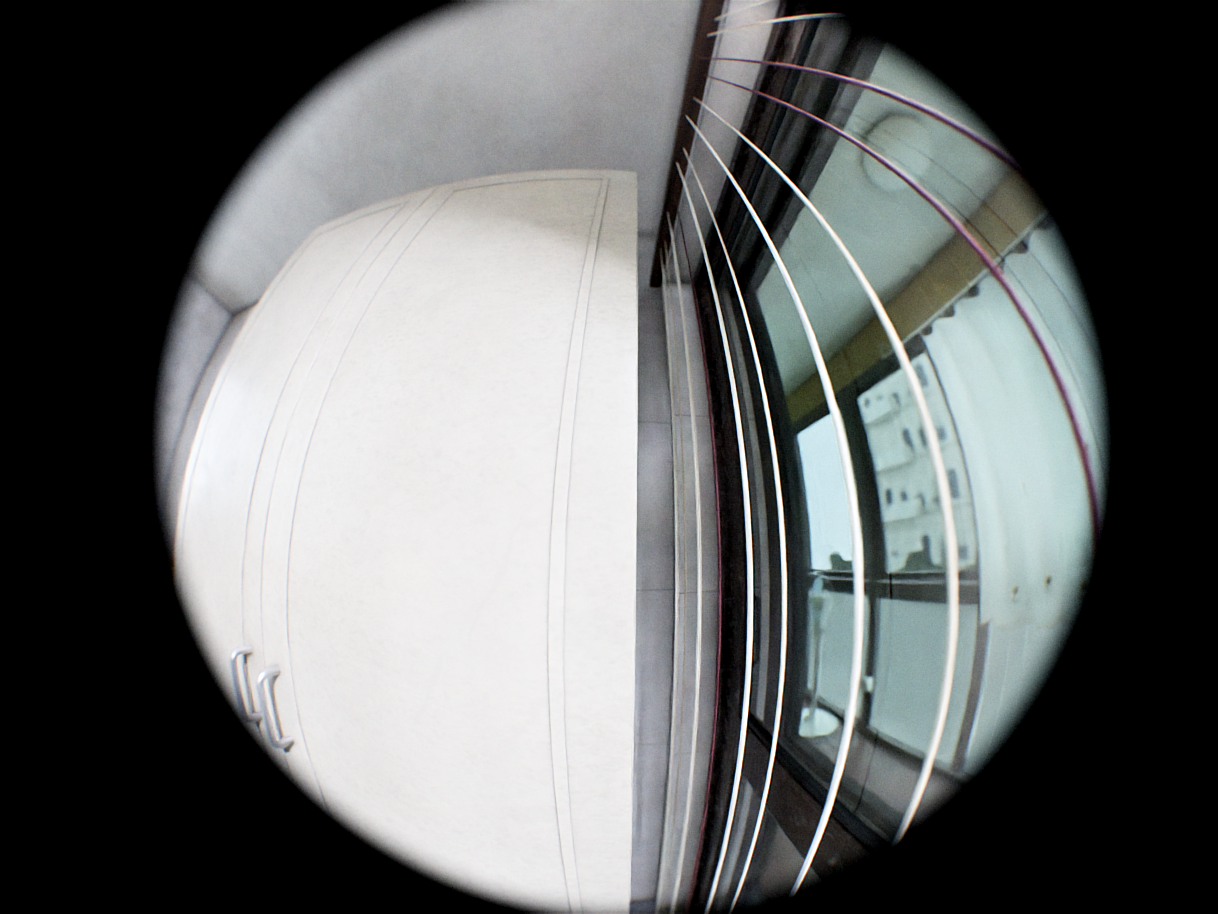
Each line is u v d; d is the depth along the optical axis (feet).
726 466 1.918
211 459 0.552
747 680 0.559
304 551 0.562
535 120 1.730
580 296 0.950
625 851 0.346
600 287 0.984
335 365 0.785
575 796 0.433
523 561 0.662
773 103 0.837
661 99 1.581
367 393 0.768
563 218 1.150
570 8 0.663
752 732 1.036
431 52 0.738
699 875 0.717
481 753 0.455
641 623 1.815
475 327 0.884
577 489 0.736
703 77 0.871
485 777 0.423
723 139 1.301
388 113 1.155
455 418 0.769
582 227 1.126
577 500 0.726
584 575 0.665
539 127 1.812
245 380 0.720
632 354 0.889
